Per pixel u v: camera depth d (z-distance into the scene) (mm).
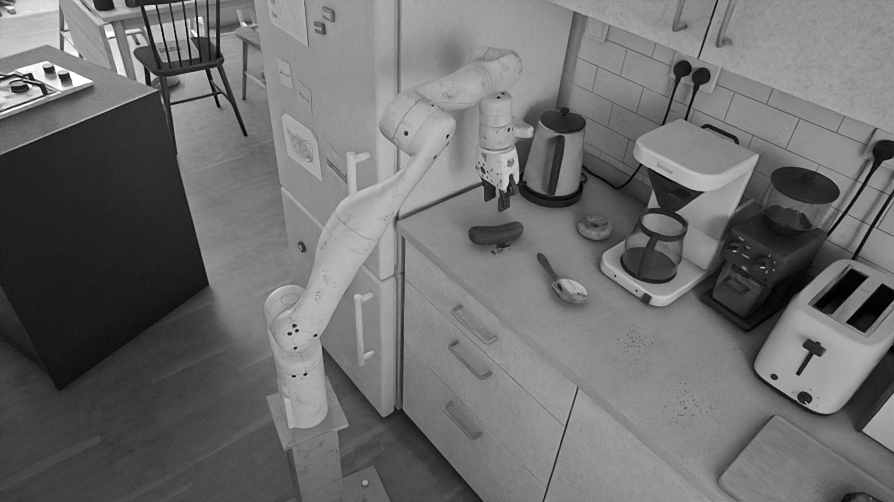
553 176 1550
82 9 3151
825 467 1074
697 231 1408
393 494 1970
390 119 972
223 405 2200
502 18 1484
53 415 2141
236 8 3438
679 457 1096
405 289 1736
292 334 1085
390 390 2065
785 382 1186
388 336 1890
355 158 1476
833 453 1096
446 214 1622
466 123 1601
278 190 3235
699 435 1133
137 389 2237
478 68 1131
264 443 2090
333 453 1376
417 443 2115
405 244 1705
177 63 3309
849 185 1280
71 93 2045
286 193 2059
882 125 891
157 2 2943
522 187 1699
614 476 1290
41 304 2027
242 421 2153
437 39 1390
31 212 1882
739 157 1228
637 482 1237
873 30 858
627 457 1232
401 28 1315
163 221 2323
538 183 1649
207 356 2367
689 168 1188
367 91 1395
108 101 2015
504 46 1539
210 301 2592
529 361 1379
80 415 2145
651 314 1369
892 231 1250
